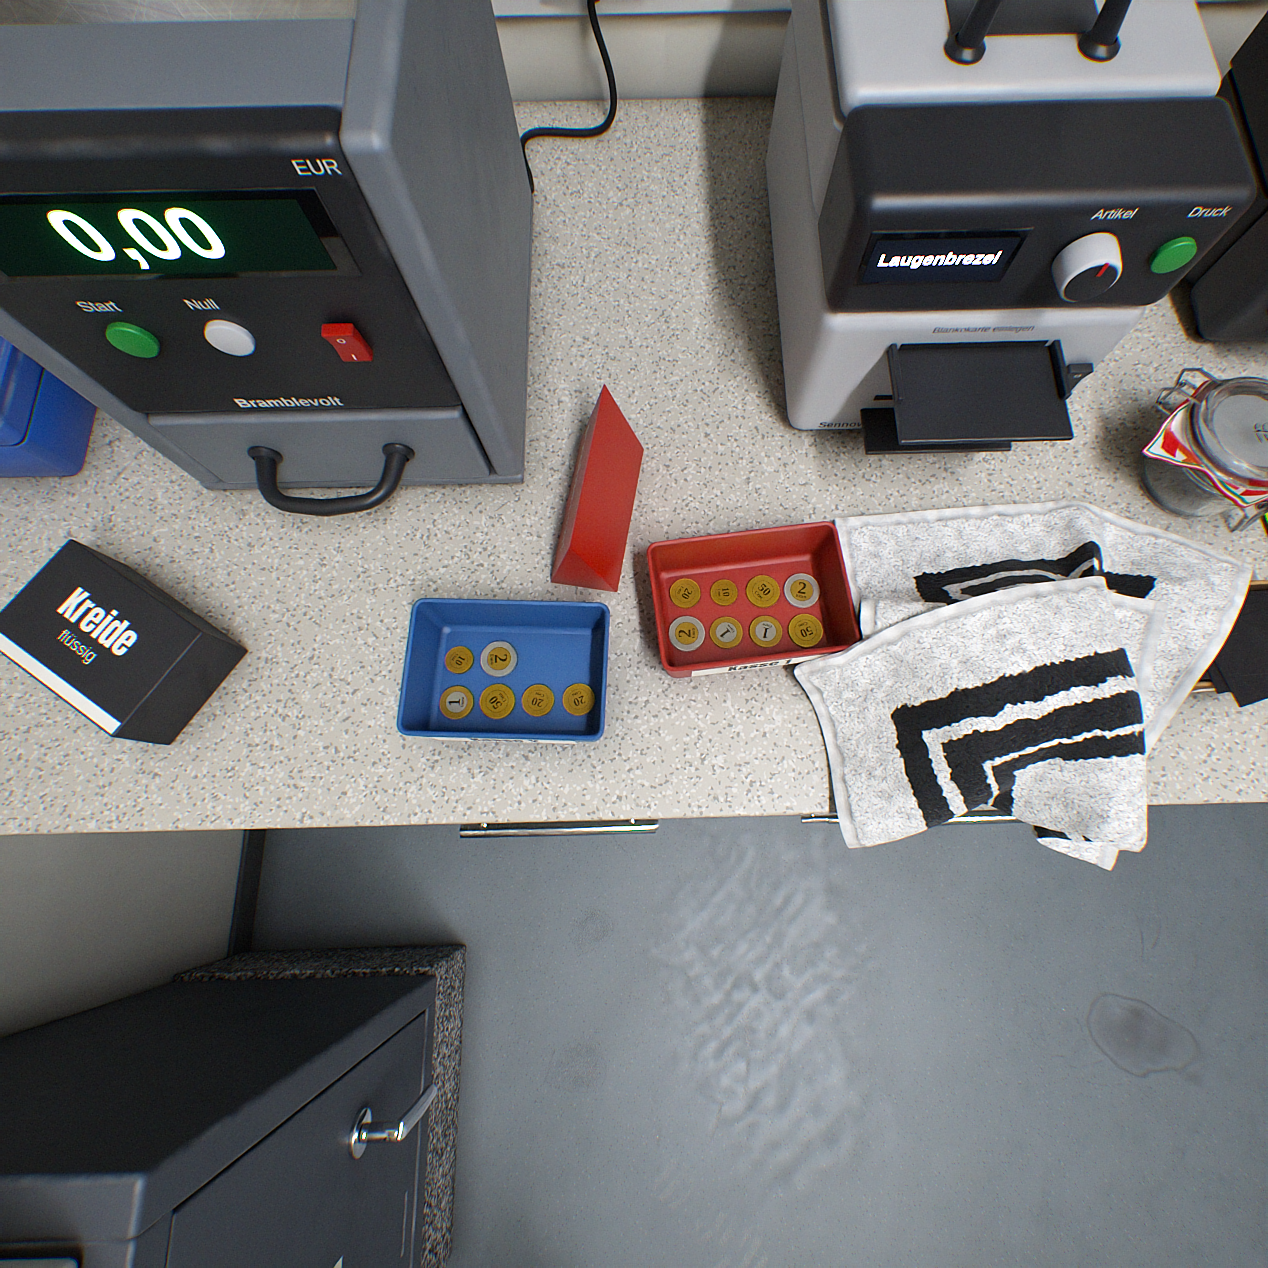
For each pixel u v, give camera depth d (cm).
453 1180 113.1
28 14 31.9
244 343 34.3
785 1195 113.6
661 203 58.0
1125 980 122.6
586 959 123.7
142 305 32.2
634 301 55.2
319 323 33.7
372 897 126.7
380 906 126.3
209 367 36.6
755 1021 120.9
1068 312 39.7
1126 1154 115.2
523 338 50.9
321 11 38.2
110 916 93.7
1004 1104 117.2
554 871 128.0
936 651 39.7
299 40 26.3
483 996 122.0
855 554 48.5
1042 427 40.3
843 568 43.9
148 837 101.1
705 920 125.5
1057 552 47.7
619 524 47.9
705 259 56.4
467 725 45.2
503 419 43.4
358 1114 76.4
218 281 31.0
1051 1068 118.8
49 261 29.5
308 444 43.8
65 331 33.8
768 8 54.2
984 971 123.1
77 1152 48.7
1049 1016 121.0
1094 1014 121.1
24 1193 45.0
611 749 45.2
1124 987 122.3
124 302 32.0
